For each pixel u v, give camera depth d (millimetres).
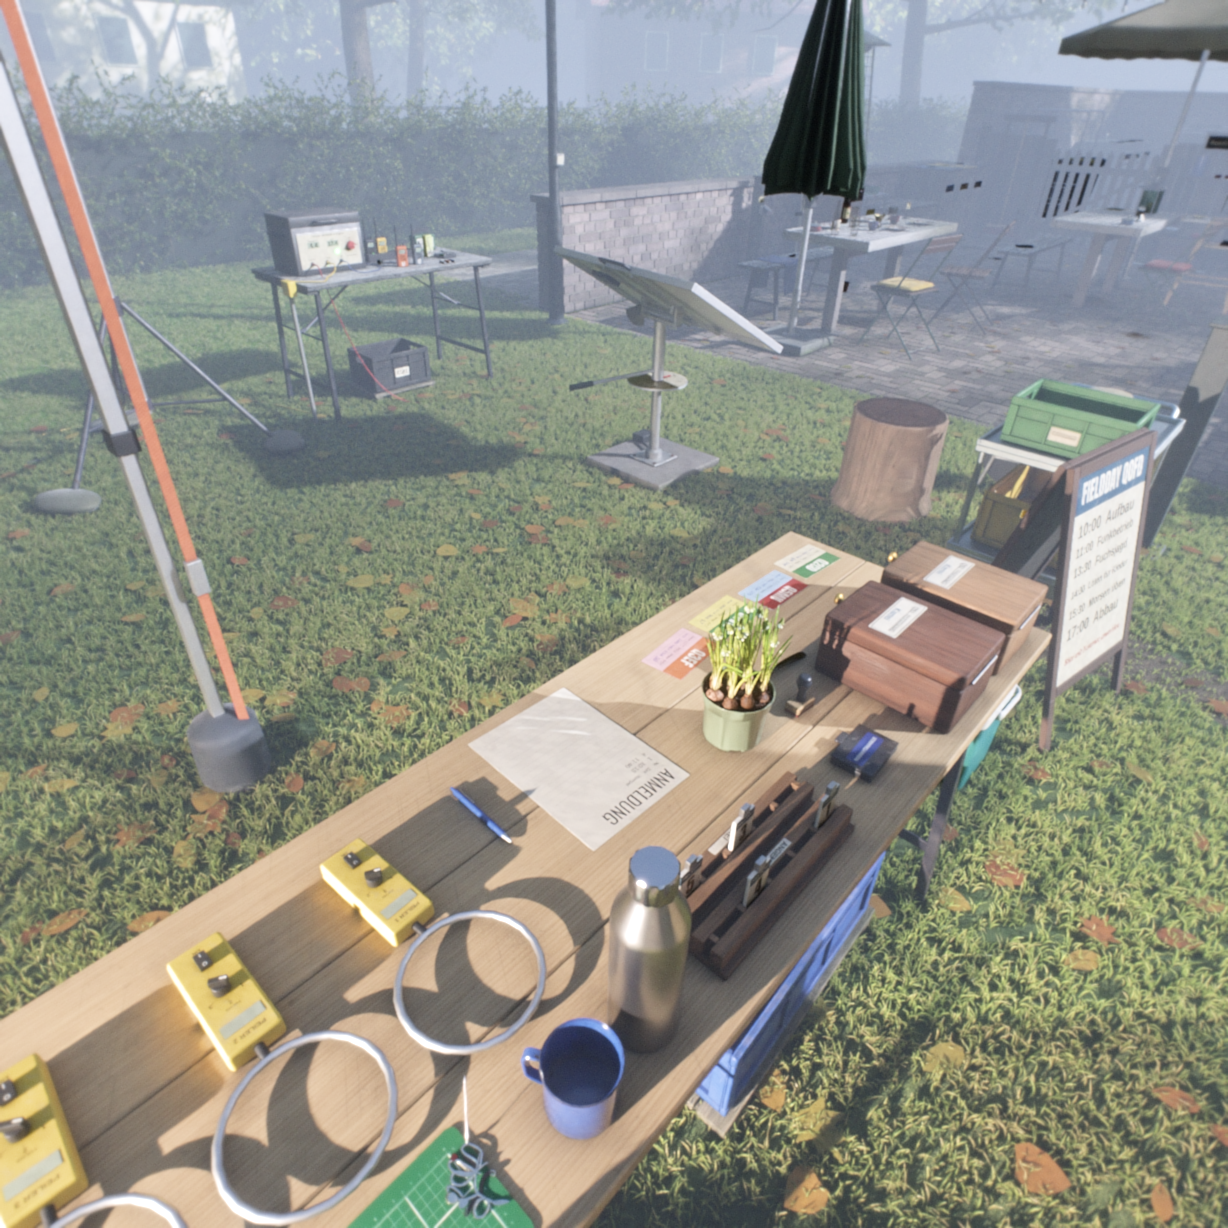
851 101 5121
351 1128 795
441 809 1148
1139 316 7271
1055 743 2401
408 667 2597
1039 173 10308
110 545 3253
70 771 2184
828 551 1825
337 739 2339
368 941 969
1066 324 6940
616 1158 779
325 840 1096
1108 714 2521
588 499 3697
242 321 6272
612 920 778
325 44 37764
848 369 5631
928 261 9438
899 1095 1543
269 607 2882
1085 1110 1512
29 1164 736
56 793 2138
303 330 4422
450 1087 830
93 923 1788
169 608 2860
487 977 933
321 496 3669
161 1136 785
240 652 2649
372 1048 843
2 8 1233
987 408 4996
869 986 1731
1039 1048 1627
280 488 3765
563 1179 763
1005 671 1458
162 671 2550
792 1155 1452
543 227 6453
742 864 1040
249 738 2086
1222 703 2565
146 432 1633
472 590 3010
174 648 2687
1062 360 5960
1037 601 1447
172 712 2392
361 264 4444
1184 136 13791
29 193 1365
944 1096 1544
